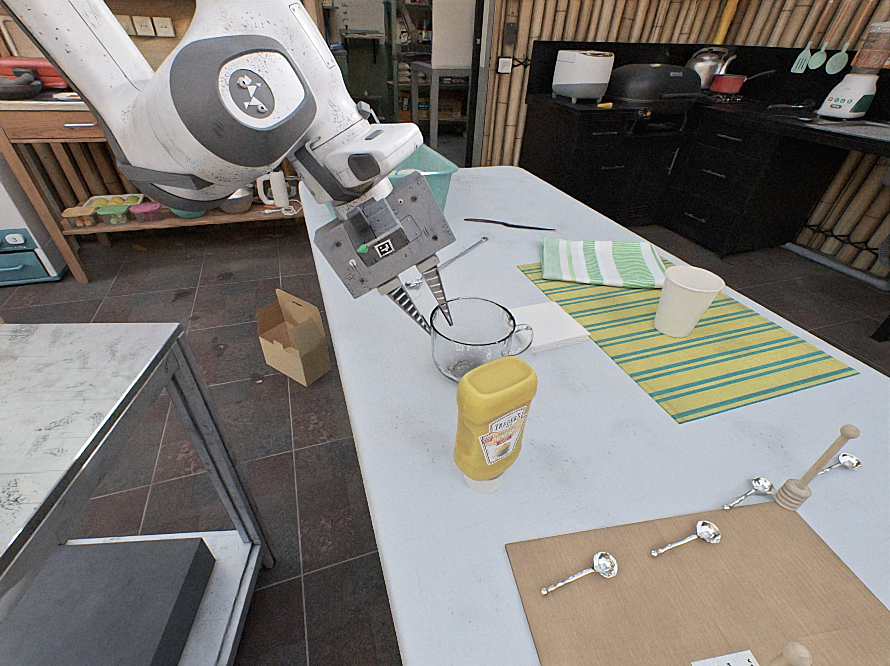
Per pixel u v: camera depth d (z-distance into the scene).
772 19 2.703
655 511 0.414
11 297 1.991
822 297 2.264
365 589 1.026
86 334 0.602
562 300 0.726
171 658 0.758
